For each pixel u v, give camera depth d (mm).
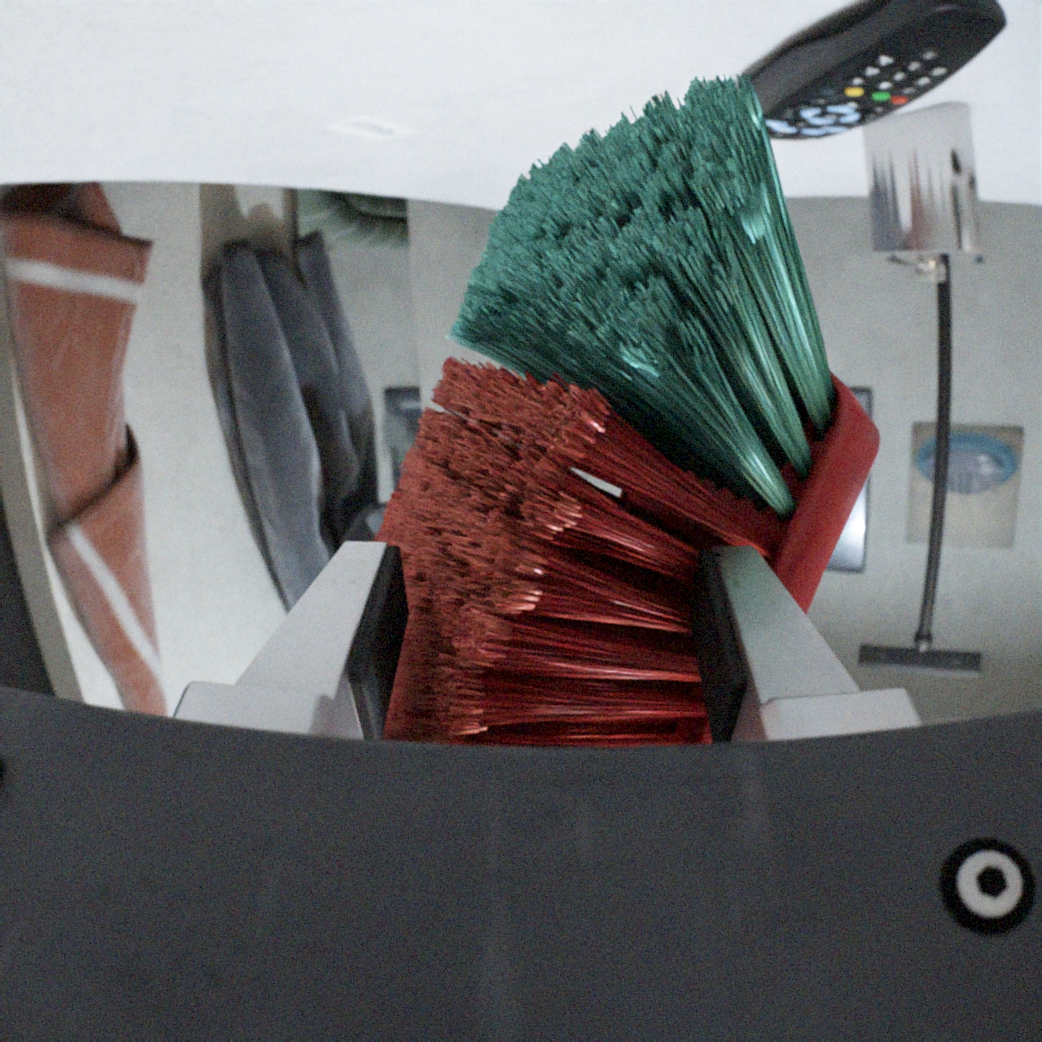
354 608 92
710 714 93
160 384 982
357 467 1192
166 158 382
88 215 742
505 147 507
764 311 92
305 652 84
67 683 880
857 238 2091
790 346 97
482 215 1805
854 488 115
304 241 1135
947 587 2230
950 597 2232
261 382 996
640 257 84
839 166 587
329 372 1146
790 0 223
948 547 2200
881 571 2325
